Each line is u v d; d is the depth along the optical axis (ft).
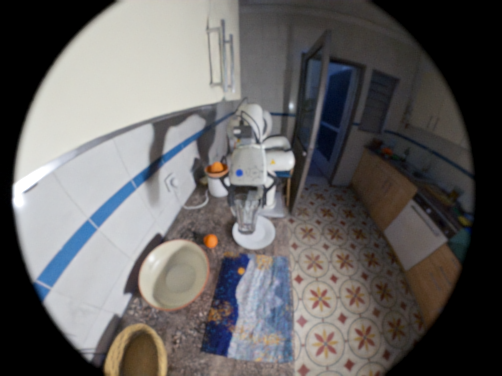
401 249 3.636
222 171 2.657
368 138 6.012
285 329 1.094
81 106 0.197
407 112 4.362
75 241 0.756
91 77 0.195
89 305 0.752
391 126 5.282
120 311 1.078
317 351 2.296
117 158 1.189
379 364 1.582
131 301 1.225
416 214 3.219
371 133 5.764
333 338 2.479
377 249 4.466
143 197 1.634
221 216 2.429
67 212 0.706
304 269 4.265
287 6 3.054
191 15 0.472
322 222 5.890
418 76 3.238
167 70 0.462
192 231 2.162
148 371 0.678
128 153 1.327
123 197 1.312
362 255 4.382
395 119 5.002
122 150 1.239
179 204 2.580
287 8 3.146
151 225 1.799
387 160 4.693
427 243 2.625
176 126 2.209
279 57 4.567
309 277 4.023
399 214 3.993
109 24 0.168
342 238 5.119
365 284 3.505
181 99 0.616
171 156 2.192
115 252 1.173
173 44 0.440
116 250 1.189
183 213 2.484
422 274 2.541
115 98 0.282
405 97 4.183
